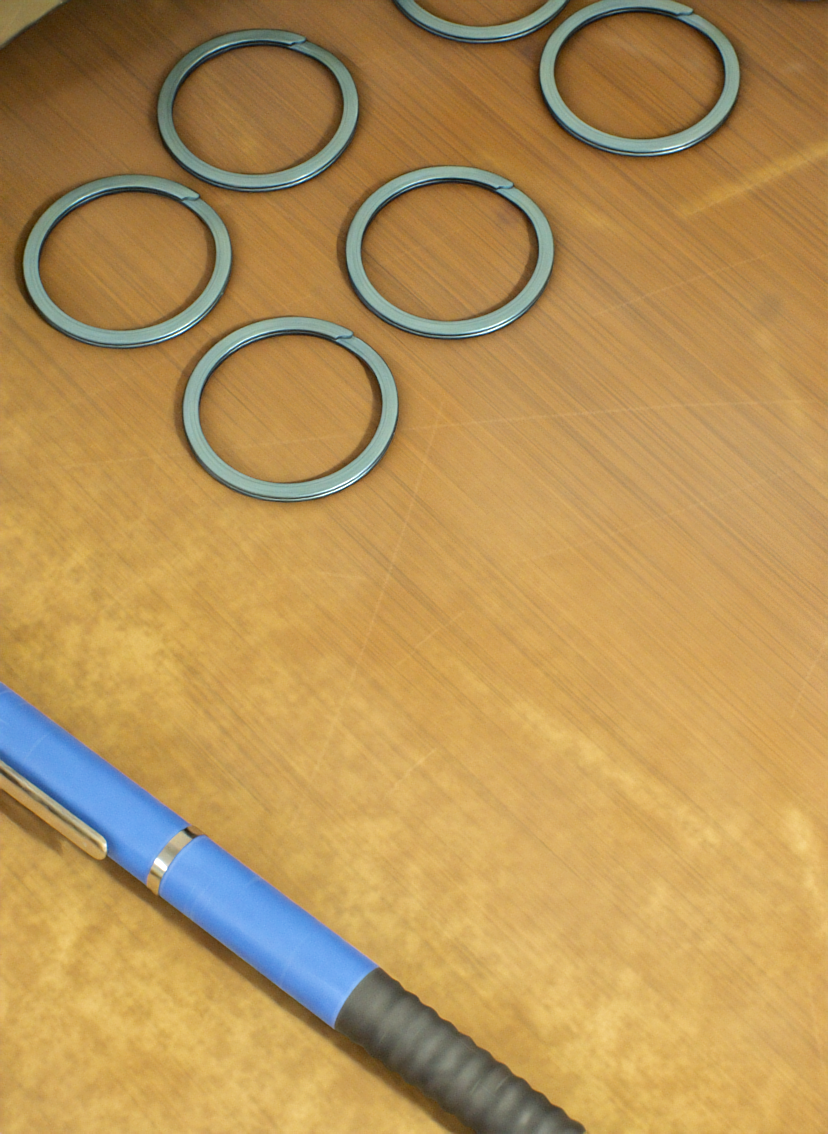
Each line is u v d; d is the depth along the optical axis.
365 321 0.415
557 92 0.434
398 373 0.410
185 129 0.434
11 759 0.369
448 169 0.427
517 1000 0.360
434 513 0.398
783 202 0.425
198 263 0.421
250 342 0.412
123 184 0.426
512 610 0.389
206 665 0.386
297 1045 0.357
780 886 0.368
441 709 0.382
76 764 0.367
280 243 0.422
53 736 0.370
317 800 0.375
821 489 0.399
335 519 0.397
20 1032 0.359
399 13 0.445
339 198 0.426
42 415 0.407
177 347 0.413
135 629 0.389
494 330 0.413
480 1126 0.344
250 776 0.377
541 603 0.390
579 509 0.398
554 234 0.422
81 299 0.418
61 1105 0.354
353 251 0.419
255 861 0.371
